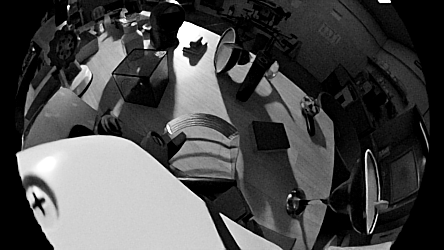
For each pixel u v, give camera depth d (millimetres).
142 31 344
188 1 3067
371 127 737
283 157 238
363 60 1504
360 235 367
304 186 217
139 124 192
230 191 103
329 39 1900
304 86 2260
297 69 2615
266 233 153
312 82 2572
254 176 204
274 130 234
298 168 235
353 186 74
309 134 297
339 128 797
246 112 268
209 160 198
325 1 1245
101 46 259
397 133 385
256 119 266
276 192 198
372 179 74
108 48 261
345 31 1438
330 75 2455
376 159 527
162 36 271
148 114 205
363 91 1202
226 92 280
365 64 1513
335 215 660
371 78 1278
